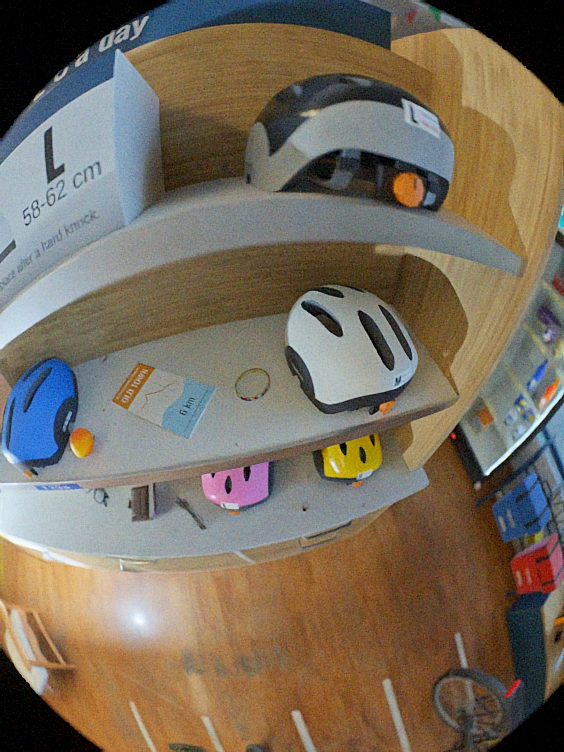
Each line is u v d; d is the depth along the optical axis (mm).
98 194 106
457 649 748
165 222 117
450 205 317
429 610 977
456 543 1223
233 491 499
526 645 439
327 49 139
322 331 350
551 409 739
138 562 507
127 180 125
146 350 475
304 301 408
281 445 356
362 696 668
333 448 575
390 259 512
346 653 872
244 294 494
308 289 527
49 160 50
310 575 1174
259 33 98
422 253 444
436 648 798
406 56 152
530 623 515
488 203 232
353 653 868
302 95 103
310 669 814
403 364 323
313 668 818
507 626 713
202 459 339
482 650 671
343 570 1190
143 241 119
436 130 97
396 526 1339
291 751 387
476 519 1304
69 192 86
